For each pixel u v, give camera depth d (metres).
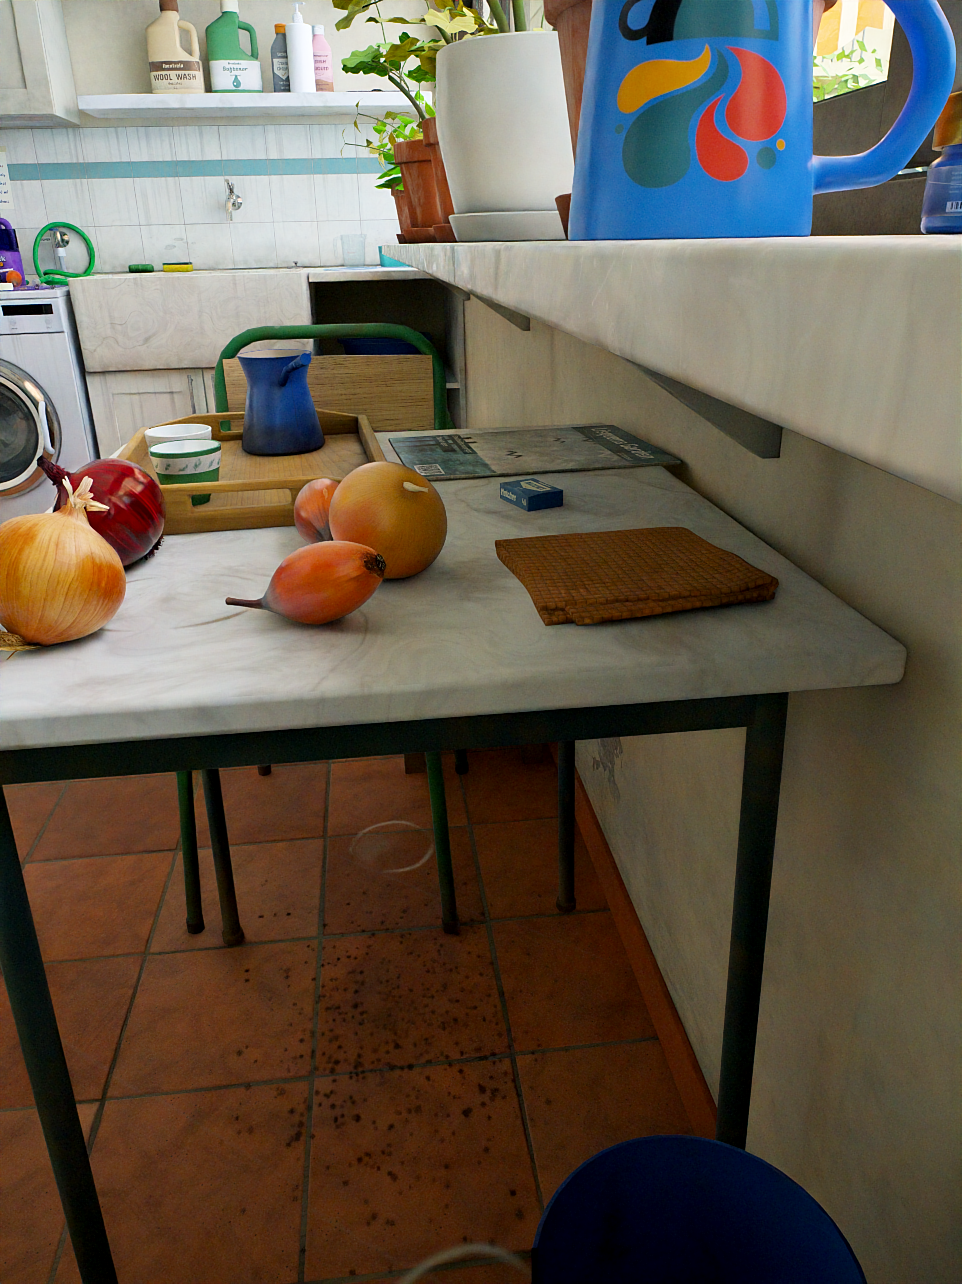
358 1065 1.161
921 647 0.565
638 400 1.127
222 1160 1.044
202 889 1.489
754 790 0.596
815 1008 0.745
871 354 0.123
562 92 0.724
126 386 2.984
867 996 0.659
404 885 1.489
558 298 0.319
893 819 0.609
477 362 2.750
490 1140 1.061
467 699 0.500
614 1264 0.542
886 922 0.626
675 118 0.299
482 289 0.519
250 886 1.494
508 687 0.500
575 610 0.559
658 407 1.051
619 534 0.690
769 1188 0.493
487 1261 0.935
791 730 0.757
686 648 0.526
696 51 0.291
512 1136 1.066
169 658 0.527
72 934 1.395
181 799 1.318
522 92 0.723
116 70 3.095
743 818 0.610
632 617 0.557
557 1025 1.217
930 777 0.564
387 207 3.356
